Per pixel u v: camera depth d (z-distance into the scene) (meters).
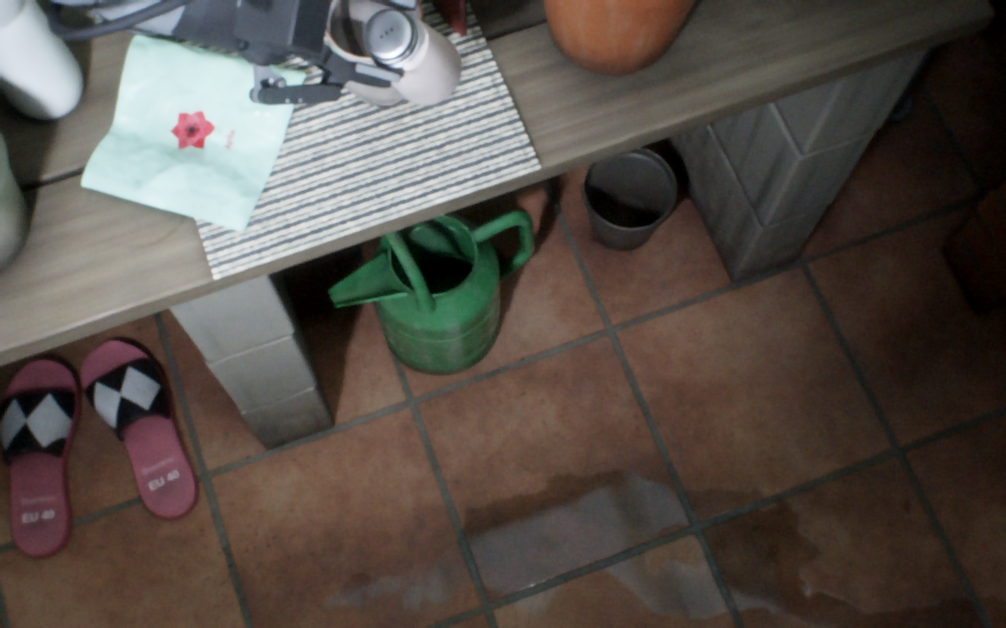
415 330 1.468
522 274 1.682
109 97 1.103
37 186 1.081
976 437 1.587
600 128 1.082
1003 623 1.501
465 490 1.574
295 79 1.080
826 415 1.601
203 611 1.525
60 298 1.032
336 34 1.043
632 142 1.090
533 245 1.562
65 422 1.576
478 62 1.103
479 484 1.576
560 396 1.617
